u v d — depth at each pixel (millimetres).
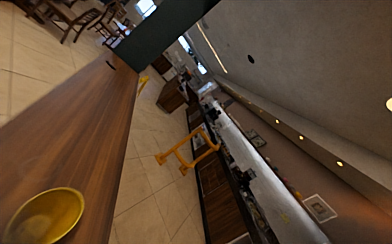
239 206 2011
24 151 318
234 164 2839
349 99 1332
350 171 1642
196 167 3291
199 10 1186
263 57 2190
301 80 1760
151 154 2252
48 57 1746
